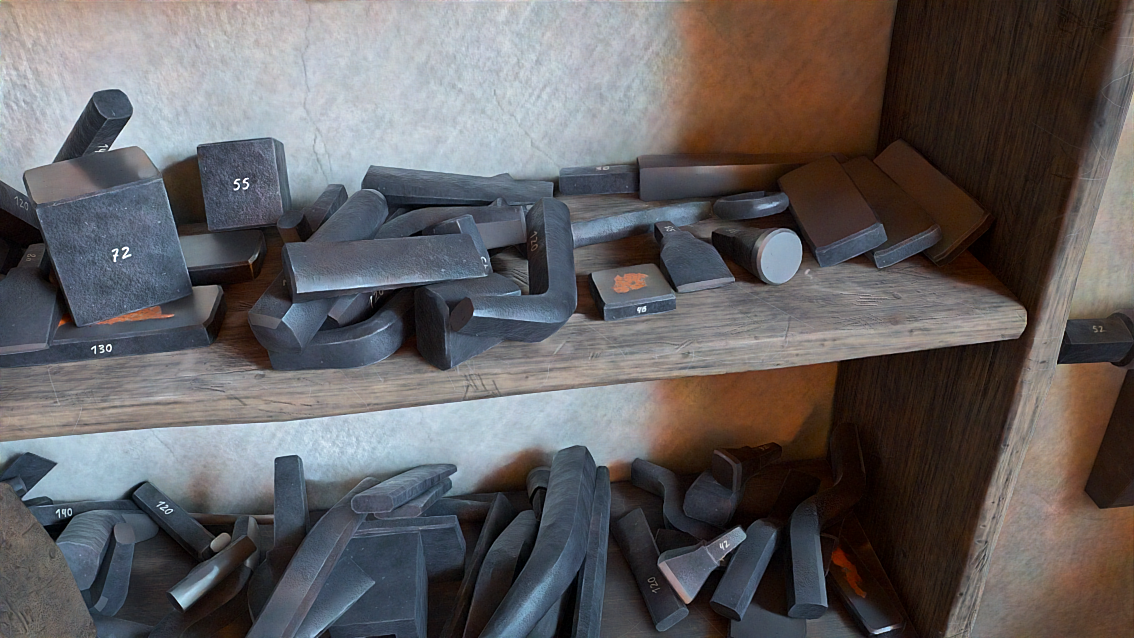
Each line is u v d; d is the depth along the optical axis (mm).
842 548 768
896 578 738
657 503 847
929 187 605
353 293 490
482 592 708
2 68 639
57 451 812
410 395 511
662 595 729
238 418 508
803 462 884
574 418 848
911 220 575
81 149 555
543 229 560
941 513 653
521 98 688
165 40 641
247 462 838
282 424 820
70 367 528
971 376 599
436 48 662
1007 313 525
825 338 519
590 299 567
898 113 681
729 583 705
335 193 616
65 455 815
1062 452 931
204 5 631
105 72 648
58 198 500
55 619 604
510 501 860
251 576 755
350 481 861
